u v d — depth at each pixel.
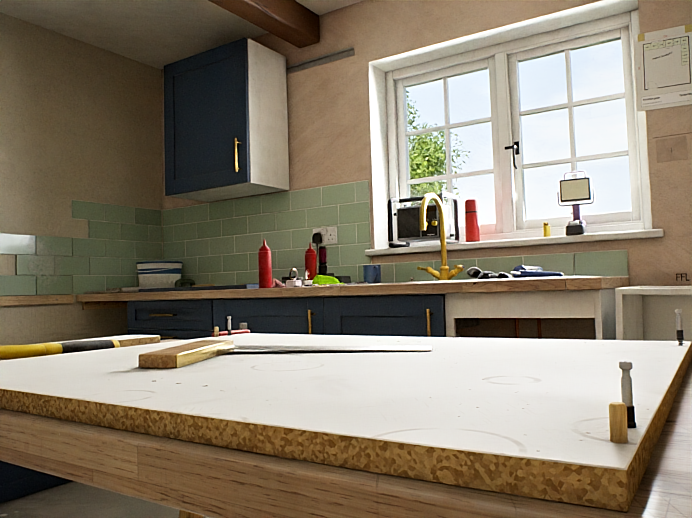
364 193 2.877
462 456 0.275
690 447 0.325
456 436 0.298
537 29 2.563
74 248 3.165
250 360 0.659
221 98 2.980
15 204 2.917
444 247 2.528
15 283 2.888
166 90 3.197
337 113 2.987
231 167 2.930
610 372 0.489
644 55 2.219
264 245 2.498
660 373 0.474
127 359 0.704
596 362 0.553
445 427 0.318
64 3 2.837
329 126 3.012
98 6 2.882
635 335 1.962
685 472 0.283
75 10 2.912
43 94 3.067
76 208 3.187
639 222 2.366
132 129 3.531
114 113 3.430
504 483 0.264
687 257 2.131
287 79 3.169
